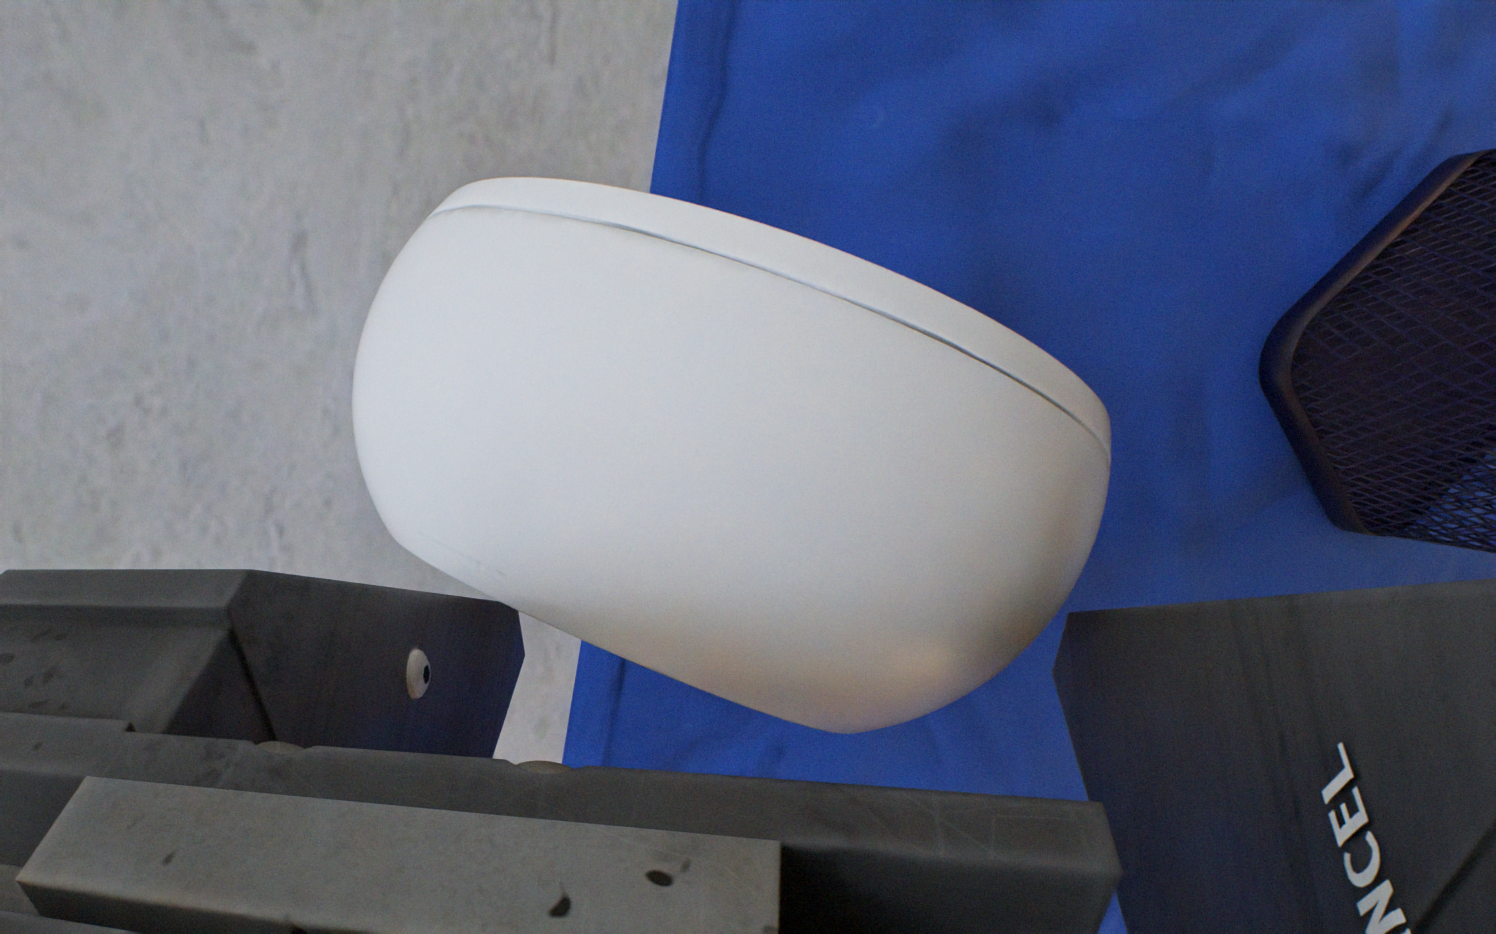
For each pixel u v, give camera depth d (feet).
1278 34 0.710
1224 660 0.287
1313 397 0.759
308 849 0.171
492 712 0.489
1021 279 0.725
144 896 0.171
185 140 0.588
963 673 0.397
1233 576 0.850
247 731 0.261
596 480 0.357
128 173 0.587
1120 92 0.698
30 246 0.588
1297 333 0.754
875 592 0.352
